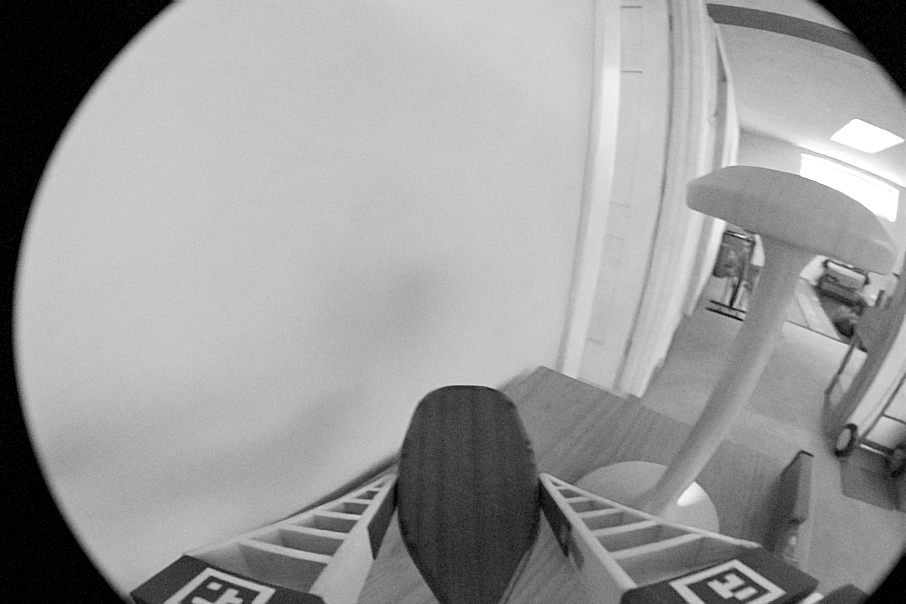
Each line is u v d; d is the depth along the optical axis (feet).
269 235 0.519
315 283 0.633
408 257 0.800
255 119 0.399
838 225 0.219
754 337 0.436
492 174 0.907
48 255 0.184
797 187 0.256
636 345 4.925
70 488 0.222
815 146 9.258
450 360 1.075
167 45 0.194
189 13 0.180
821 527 2.380
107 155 0.219
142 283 0.351
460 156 0.793
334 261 0.650
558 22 0.809
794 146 10.759
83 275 0.253
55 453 0.206
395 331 0.854
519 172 0.993
